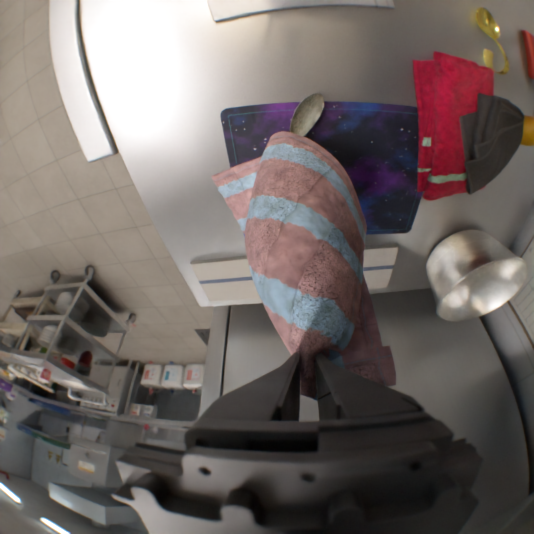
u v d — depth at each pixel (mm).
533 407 310
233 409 62
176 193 326
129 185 1243
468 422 350
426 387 420
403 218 360
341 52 191
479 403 370
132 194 1289
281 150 201
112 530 1546
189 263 433
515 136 201
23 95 678
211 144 276
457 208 343
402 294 590
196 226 372
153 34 162
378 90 222
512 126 191
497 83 179
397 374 451
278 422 54
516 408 335
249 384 83
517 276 326
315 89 227
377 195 330
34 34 353
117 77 196
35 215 1315
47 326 1407
